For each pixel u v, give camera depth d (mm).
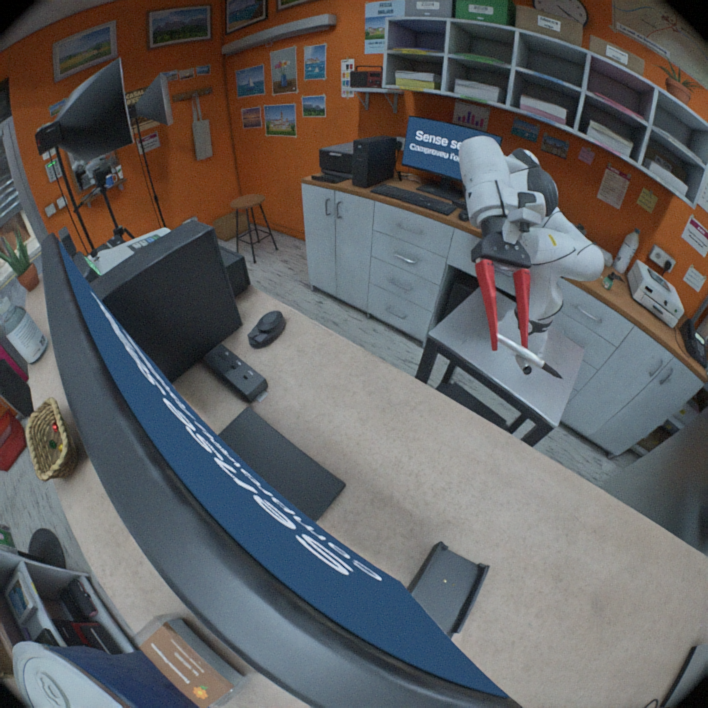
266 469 466
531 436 754
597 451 1405
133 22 693
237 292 754
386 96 1292
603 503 406
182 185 2250
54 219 1350
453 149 1256
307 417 544
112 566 198
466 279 1560
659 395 916
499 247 382
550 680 194
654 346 845
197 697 106
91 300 210
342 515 432
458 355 819
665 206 764
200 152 2147
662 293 815
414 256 1481
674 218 755
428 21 706
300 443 511
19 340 314
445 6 593
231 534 68
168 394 262
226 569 55
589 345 1108
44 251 182
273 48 1395
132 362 193
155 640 139
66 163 1180
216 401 559
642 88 390
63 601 608
